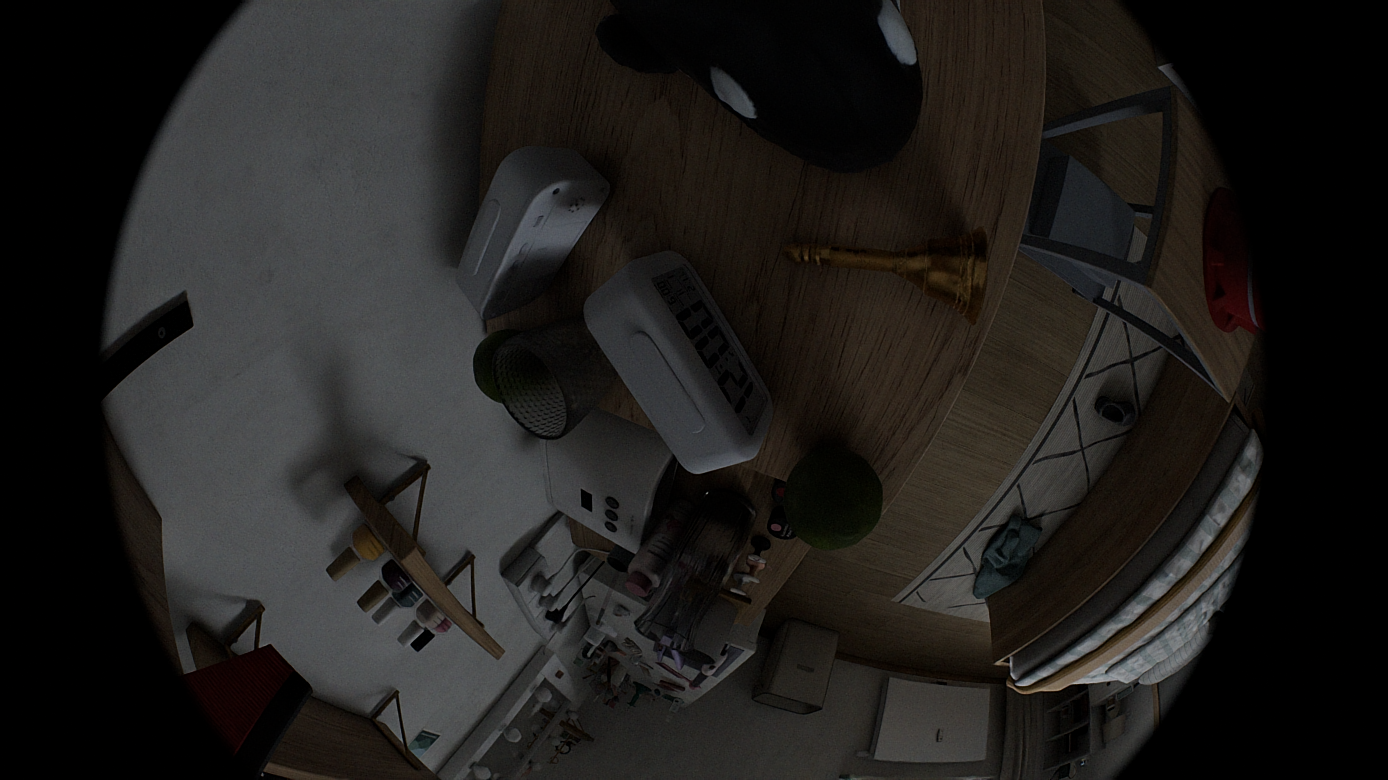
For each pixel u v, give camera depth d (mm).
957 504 1070
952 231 154
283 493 170
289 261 144
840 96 99
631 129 203
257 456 143
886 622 1517
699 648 479
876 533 1289
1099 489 690
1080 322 619
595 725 1326
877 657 1710
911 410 212
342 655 214
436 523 376
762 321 232
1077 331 635
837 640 1658
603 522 457
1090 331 604
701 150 195
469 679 483
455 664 439
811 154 143
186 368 69
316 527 206
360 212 190
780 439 268
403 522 322
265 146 82
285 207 123
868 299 196
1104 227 351
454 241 298
